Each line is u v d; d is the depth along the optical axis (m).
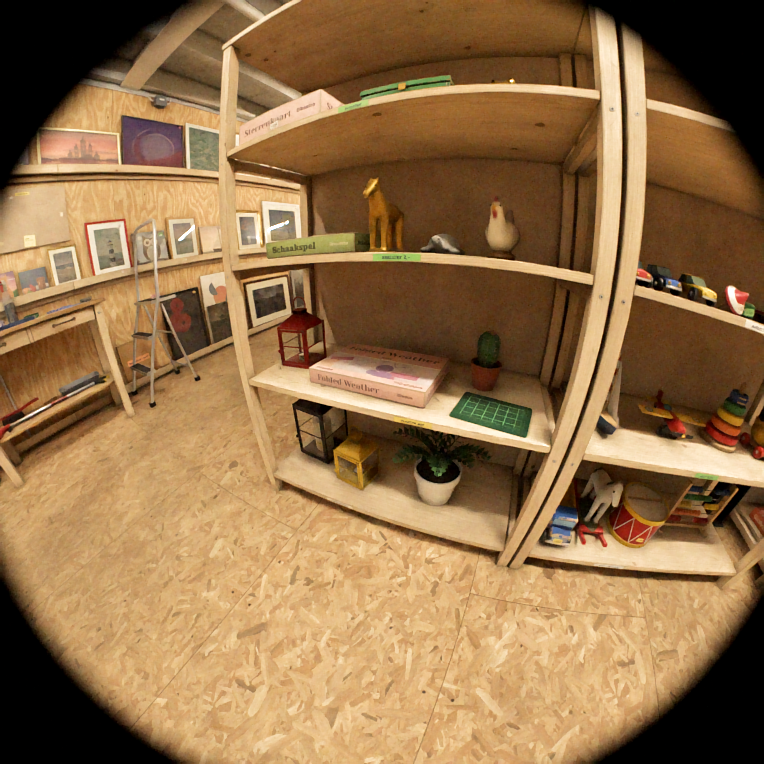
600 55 0.182
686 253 0.467
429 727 0.330
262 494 0.987
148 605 0.498
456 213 0.721
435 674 0.446
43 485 0.753
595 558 0.588
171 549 0.693
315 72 0.543
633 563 0.535
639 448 0.471
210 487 0.985
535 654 0.452
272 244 0.692
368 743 0.300
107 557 0.585
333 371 0.733
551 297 0.713
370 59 0.499
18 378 0.870
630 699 0.274
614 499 0.565
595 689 0.327
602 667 0.369
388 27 0.365
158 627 0.452
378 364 0.775
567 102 0.259
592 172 0.461
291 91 1.654
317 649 0.501
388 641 0.531
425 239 0.791
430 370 0.739
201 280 2.181
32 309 0.899
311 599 0.632
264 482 1.046
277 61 0.459
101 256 1.252
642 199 0.267
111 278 1.348
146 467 1.027
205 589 0.600
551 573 0.661
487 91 0.287
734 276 0.406
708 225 0.399
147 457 1.090
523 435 0.545
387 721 0.346
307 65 0.502
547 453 0.532
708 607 0.376
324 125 0.433
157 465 1.052
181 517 0.824
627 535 0.591
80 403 1.317
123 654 0.349
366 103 0.361
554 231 0.630
